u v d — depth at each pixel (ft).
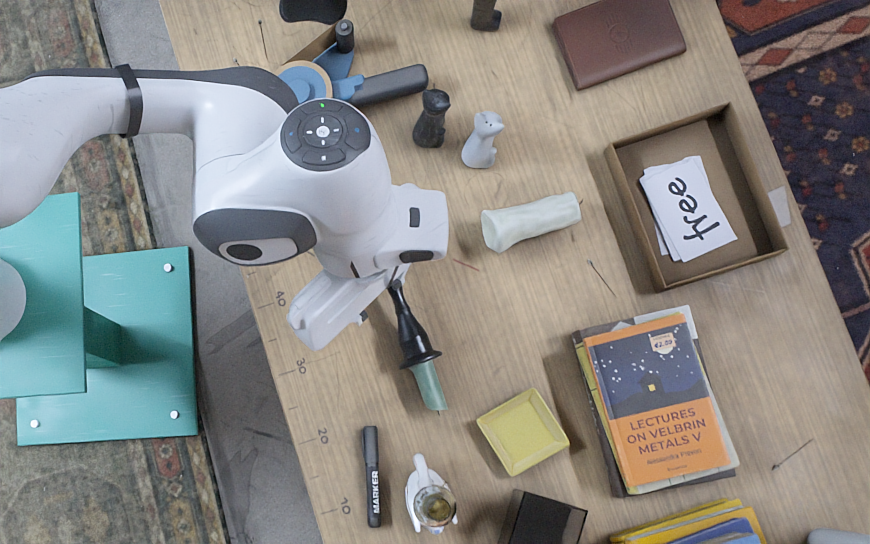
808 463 3.263
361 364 3.613
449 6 3.665
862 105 5.541
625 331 3.244
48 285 4.432
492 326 3.524
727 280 3.369
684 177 3.401
